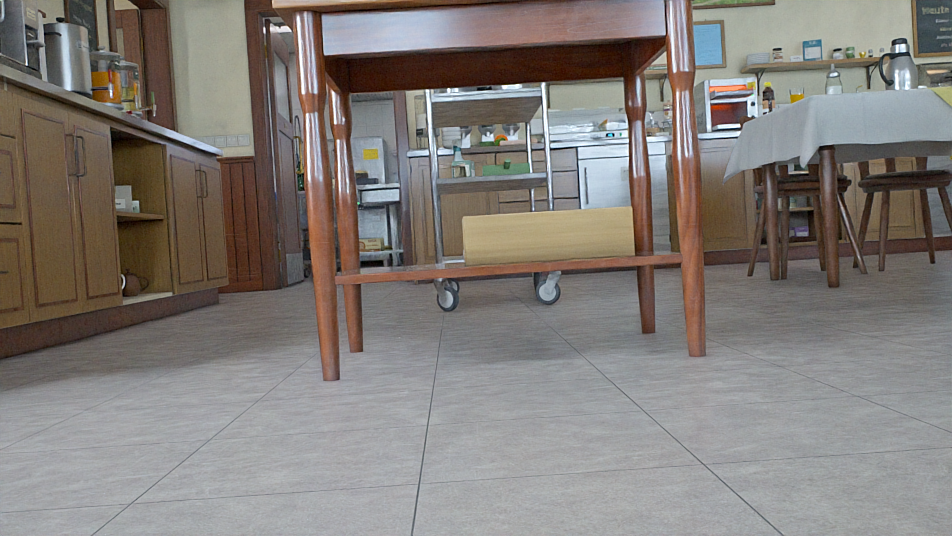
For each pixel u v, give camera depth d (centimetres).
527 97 358.9
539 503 92.7
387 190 873.1
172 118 646.7
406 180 663.9
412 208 604.7
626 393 152.2
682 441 115.6
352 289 234.8
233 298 574.8
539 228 199.8
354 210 234.7
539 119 661.0
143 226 431.7
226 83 661.1
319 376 195.9
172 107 647.0
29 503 105.4
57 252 305.6
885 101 344.0
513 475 104.3
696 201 187.8
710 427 122.6
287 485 106.2
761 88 670.4
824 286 362.8
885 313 250.0
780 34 669.7
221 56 660.4
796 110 357.5
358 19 186.7
